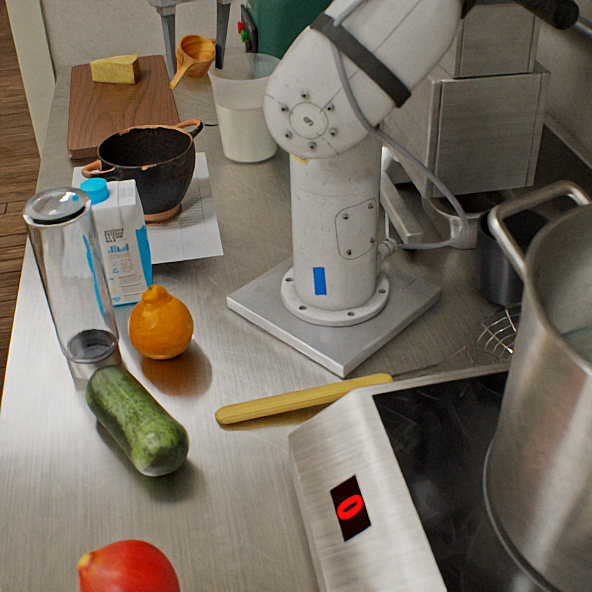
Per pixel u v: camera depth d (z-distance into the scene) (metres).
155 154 1.064
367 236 0.787
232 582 0.595
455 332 0.838
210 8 1.588
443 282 0.912
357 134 0.628
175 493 0.668
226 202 1.071
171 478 0.681
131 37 1.589
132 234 0.832
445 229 0.955
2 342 2.228
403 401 0.614
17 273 2.513
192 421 0.738
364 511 0.550
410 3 0.547
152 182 0.954
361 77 0.587
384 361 0.802
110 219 0.810
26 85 1.585
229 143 1.149
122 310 0.879
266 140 1.145
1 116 3.572
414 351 0.814
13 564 0.607
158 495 0.666
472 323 0.849
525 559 0.492
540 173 1.074
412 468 0.558
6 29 4.703
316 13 1.289
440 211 0.919
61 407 0.754
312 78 0.599
